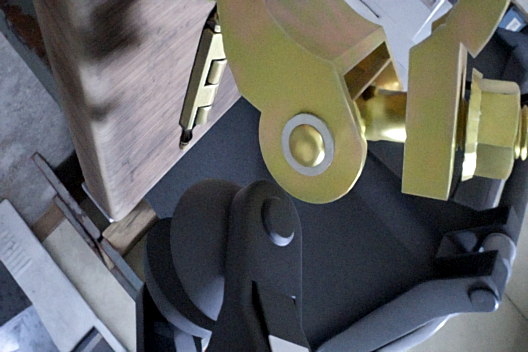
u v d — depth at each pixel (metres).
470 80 0.848
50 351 1.217
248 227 0.113
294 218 0.128
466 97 0.783
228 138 0.739
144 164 0.221
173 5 0.143
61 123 1.571
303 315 0.833
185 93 0.205
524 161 0.611
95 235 1.495
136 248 1.956
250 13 0.100
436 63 0.088
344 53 0.102
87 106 0.145
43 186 1.745
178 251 0.120
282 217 0.121
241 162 0.743
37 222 1.870
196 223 0.122
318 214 0.672
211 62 0.189
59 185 1.520
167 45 0.159
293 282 0.118
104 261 1.743
